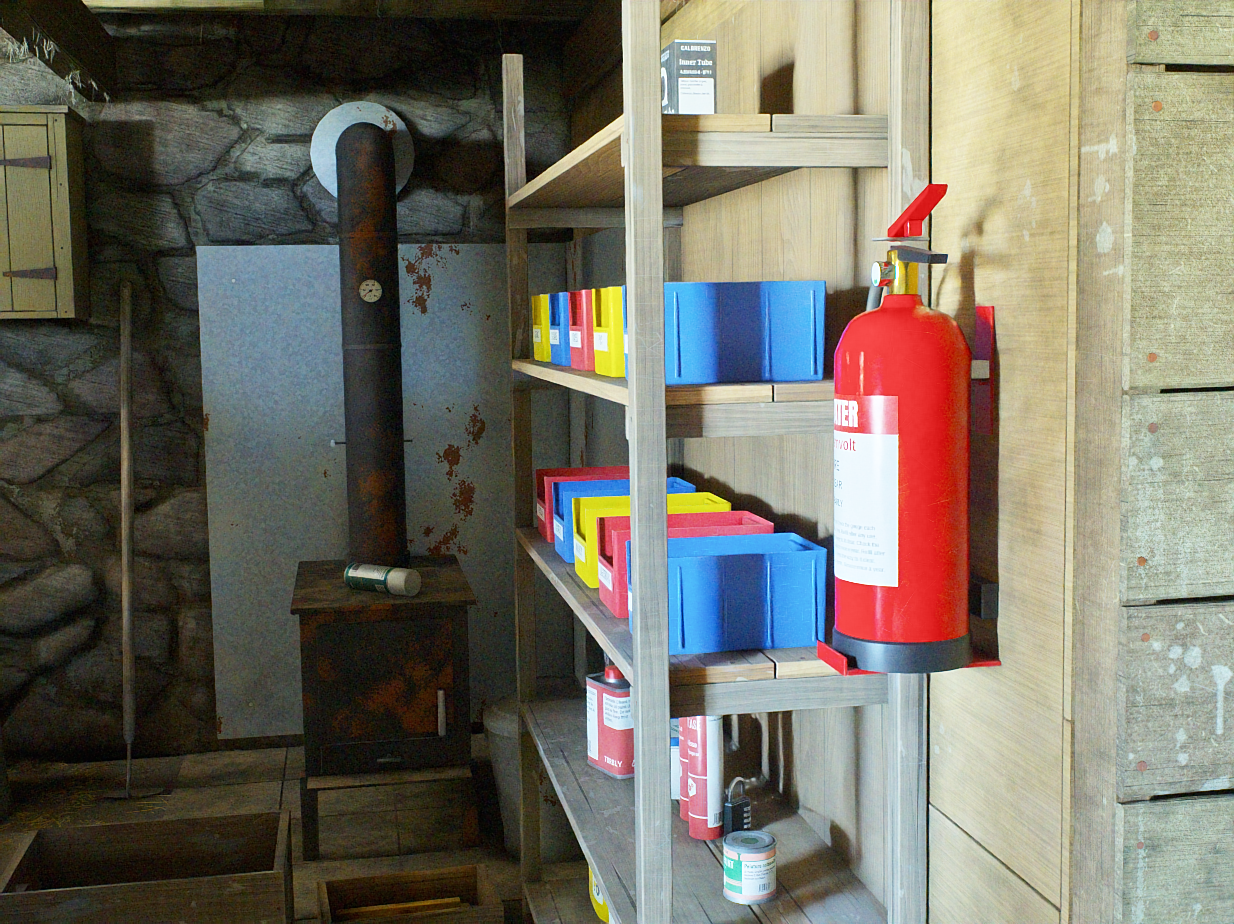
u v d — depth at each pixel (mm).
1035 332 1482
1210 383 1322
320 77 4257
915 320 1519
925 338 1511
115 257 4197
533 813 3006
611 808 2330
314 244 4287
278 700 4341
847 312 1995
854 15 1930
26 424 4196
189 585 4314
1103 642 1368
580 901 2909
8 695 4236
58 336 4170
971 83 1612
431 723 3462
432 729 3463
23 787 4060
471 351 4356
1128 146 1296
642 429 1686
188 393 4250
